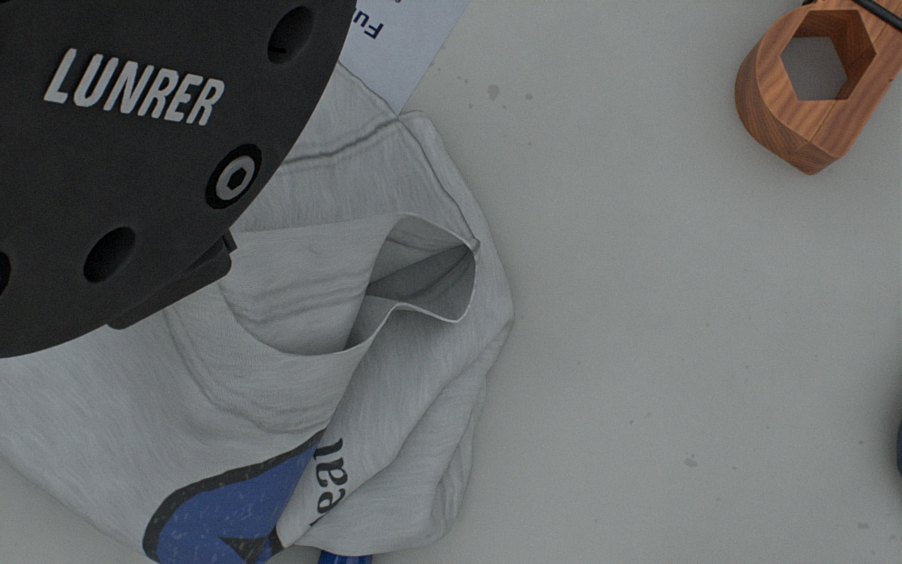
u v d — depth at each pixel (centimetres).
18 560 43.3
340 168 44.4
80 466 41.2
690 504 44.0
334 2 13.9
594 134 45.4
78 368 41.7
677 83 45.7
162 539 40.1
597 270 44.9
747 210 45.2
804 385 44.6
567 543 43.8
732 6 46.1
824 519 44.0
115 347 40.1
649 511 43.9
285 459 38.1
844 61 45.6
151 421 39.1
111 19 11.3
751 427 44.4
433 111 45.4
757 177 45.4
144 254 13.8
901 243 45.2
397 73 45.5
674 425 44.3
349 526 41.0
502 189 45.1
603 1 46.0
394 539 40.8
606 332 44.6
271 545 41.2
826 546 43.9
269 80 13.7
